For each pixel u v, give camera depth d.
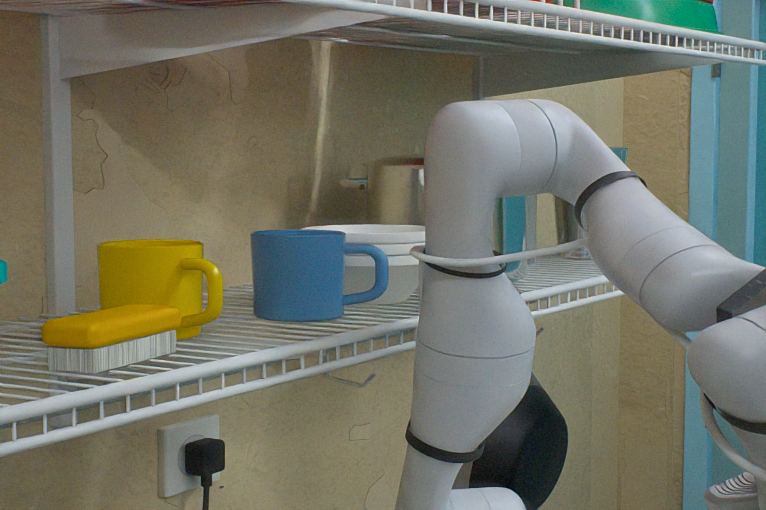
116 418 0.879
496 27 1.087
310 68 1.547
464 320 1.082
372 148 1.664
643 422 2.353
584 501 2.263
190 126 1.378
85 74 1.196
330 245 1.159
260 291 1.167
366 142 1.653
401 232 1.348
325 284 1.160
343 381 1.521
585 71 1.799
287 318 1.157
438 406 1.118
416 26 1.390
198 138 1.389
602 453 2.323
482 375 1.097
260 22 1.101
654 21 1.478
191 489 1.408
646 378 2.344
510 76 1.852
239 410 1.469
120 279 1.042
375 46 1.659
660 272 0.890
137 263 1.037
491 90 1.867
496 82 1.863
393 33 1.513
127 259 1.038
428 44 1.683
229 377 1.451
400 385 1.748
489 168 1.025
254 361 0.994
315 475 1.596
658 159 2.301
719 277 0.876
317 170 1.569
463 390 1.103
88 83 1.253
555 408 1.900
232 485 1.465
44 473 1.232
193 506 1.412
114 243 1.093
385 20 1.324
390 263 1.246
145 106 1.320
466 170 1.032
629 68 1.769
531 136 1.034
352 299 1.177
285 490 1.547
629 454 2.370
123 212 1.301
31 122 1.198
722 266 0.878
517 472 1.814
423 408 1.130
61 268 1.223
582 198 0.997
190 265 1.039
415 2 1.031
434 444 1.130
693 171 2.269
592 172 1.020
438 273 1.086
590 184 0.996
